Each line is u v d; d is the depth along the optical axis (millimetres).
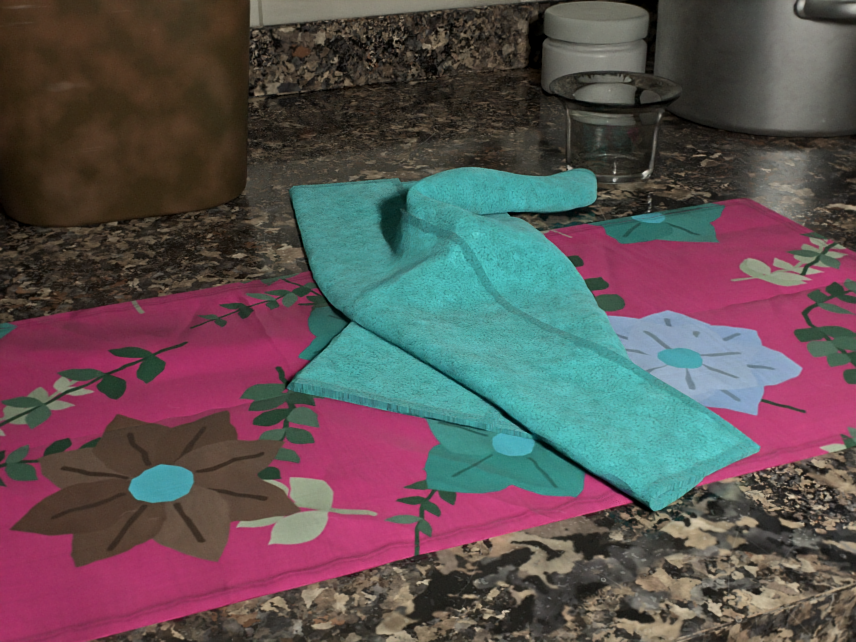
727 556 347
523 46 873
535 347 448
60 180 575
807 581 336
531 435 404
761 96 704
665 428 395
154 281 531
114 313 499
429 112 776
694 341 471
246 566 343
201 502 373
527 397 407
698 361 456
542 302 489
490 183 568
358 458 394
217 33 566
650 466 374
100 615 324
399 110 781
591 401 413
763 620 326
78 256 559
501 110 779
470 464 391
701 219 593
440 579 338
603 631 318
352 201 610
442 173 558
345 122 757
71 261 553
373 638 316
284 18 798
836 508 368
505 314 474
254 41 793
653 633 317
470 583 337
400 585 336
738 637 325
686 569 341
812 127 707
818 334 476
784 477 384
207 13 558
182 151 588
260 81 807
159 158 586
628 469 371
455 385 431
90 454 398
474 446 401
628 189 637
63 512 369
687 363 454
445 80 851
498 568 343
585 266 540
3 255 561
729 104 717
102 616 324
